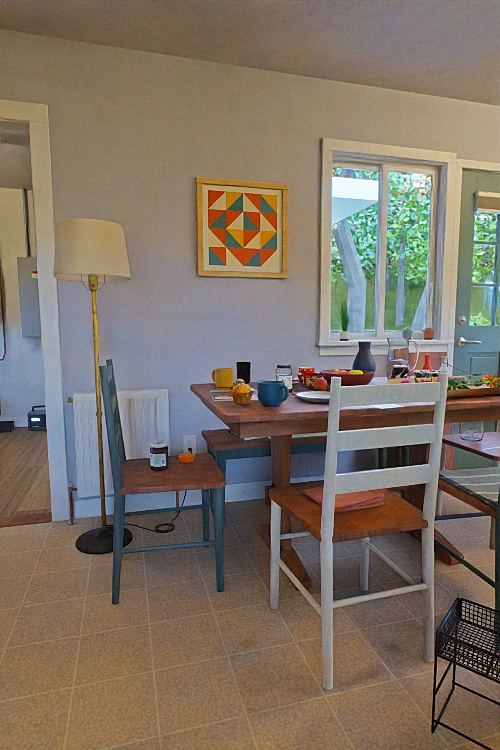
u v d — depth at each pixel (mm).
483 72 2518
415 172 2850
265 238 2579
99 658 1423
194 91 2399
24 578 1881
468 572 1912
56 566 1975
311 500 1530
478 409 1771
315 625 1576
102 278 2224
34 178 2229
